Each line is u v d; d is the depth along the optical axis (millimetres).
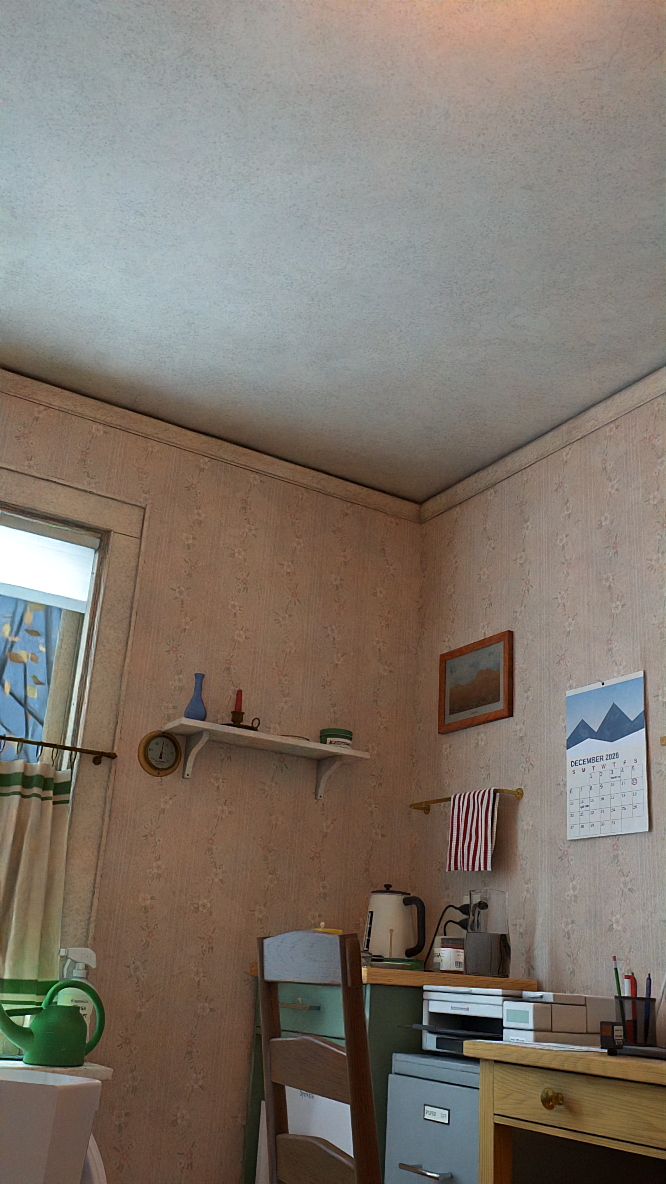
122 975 2824
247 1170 2795
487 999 2317
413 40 1944
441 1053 2424
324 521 3568
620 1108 1704
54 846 2795
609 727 2750
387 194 2326
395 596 3638
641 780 2613
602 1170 2166
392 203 2352
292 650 3367
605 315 2686
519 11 1873
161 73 2052
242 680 3247
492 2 1859
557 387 3017
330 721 3369
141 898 2906
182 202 2392
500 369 2949
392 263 2547
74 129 2204
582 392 3033
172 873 2970
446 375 2995
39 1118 1195
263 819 3158
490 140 2160
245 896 3063
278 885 3125
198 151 2241
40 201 2419
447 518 3649
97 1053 2738
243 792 3148
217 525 3349
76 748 2859
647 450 2880
